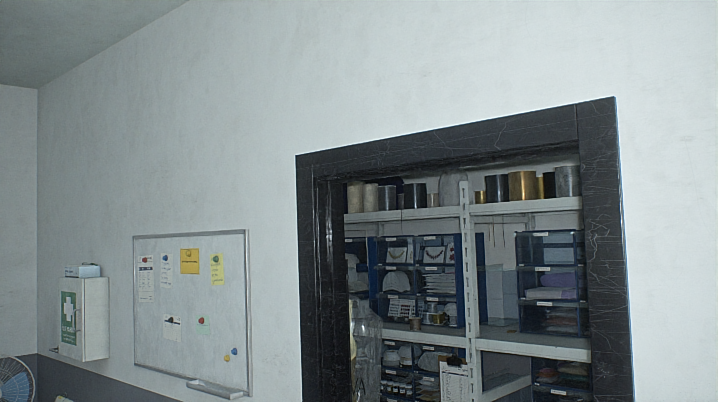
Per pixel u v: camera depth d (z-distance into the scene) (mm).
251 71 2163
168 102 2582
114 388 2882
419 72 1624
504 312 3853
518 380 3445
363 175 1822
